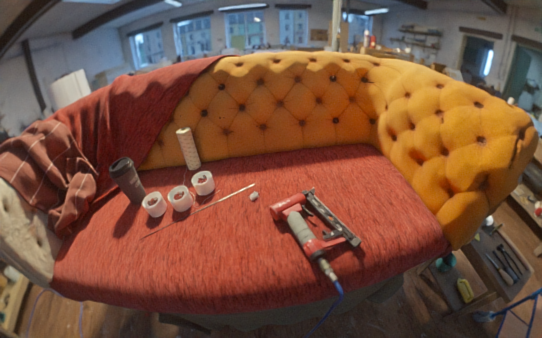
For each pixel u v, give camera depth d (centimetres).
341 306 71.0
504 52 256.0
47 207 24.7
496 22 244.3
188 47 566.1
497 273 49.3
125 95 53.6
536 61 268.5
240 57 70.5
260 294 37.0
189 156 63.3
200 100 63.7
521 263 48.9
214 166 69.3
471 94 40.1
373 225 49.8
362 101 78.4
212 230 46.2
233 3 502.5
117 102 52.9
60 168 32.9
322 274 40.6
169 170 66.4
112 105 51.9
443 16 383.2
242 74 66.1
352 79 75.7
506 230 121.9
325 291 40.4
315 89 73.6
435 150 47.8
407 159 61.3
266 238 45.9
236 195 57.0
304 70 72.2
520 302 46.1
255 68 67.4
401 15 545.8
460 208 40.4
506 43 242.7
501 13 218.6
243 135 71.2
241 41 577.6
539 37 162.7
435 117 47.4
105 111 48.2
